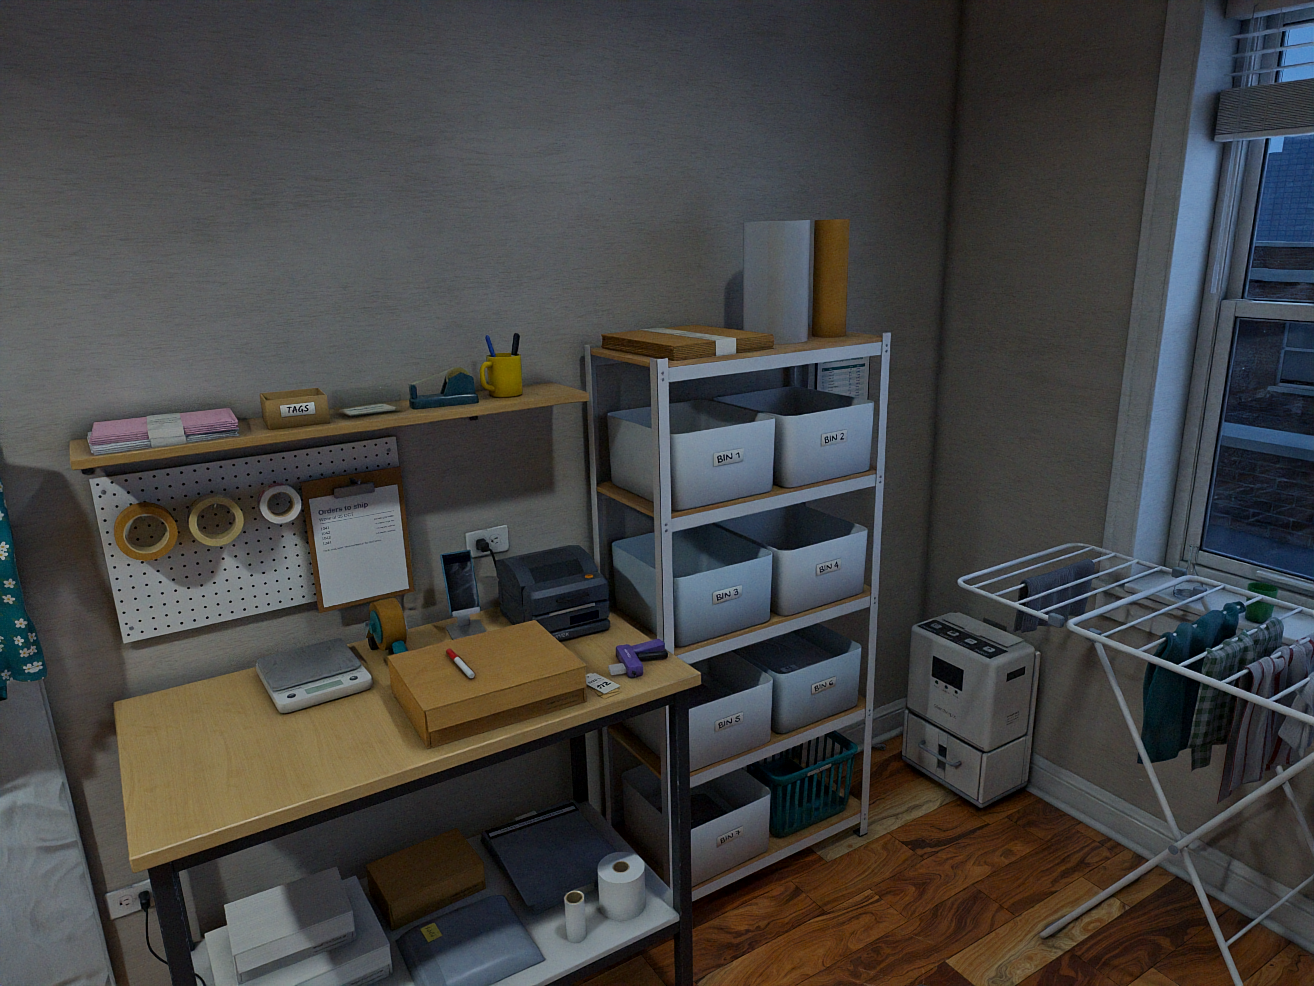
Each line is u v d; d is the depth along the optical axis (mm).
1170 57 2278
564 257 2277
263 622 2091
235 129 1838
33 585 1834
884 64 2670
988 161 2789
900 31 2673
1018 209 2730
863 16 2591
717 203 2477
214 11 1774
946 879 2641
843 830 2865
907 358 2998
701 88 2372
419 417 1969
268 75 1847
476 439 2264
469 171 2104
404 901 2131
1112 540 2639
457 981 1948
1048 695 2937
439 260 2115
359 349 2065
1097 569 2711
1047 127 2607
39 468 1794
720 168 2457
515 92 2119
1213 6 2213
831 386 2843
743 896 2596
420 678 1818
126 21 1705
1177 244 2361
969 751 2899
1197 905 2517
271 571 2055
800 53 2508
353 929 1975
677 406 2501
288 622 2122
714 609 2309
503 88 2102
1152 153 2354
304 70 1879
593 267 2326
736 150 2470
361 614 2211
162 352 1860
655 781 2770
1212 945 2379
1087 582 2493
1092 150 2506
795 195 2608
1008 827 2858
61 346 1767
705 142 2414
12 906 1936
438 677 1820
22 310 1722
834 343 2313
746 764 2493
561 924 2142
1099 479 2656
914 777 3126
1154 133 2341
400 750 1723
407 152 2023
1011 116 2697
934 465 3179
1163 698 2085
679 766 2047
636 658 2008
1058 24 2527
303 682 1928
